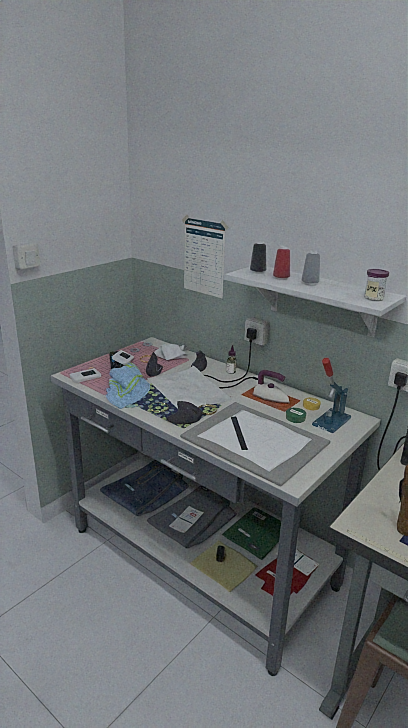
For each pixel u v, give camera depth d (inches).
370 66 59.06
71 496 99.37
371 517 55.33
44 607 79.27
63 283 84.44
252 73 68.50
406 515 52.12
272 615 66.04
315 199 68.23
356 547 52.32
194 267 85.39
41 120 73.66
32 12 68.46
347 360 72.47
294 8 62.49
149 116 81.81
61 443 94.00
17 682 68.60
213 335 87.34
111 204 87.42
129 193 89.74
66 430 85.35
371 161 62.19
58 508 97.60
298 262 72.72
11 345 82.77
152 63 78.33
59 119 75.74
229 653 73.10
